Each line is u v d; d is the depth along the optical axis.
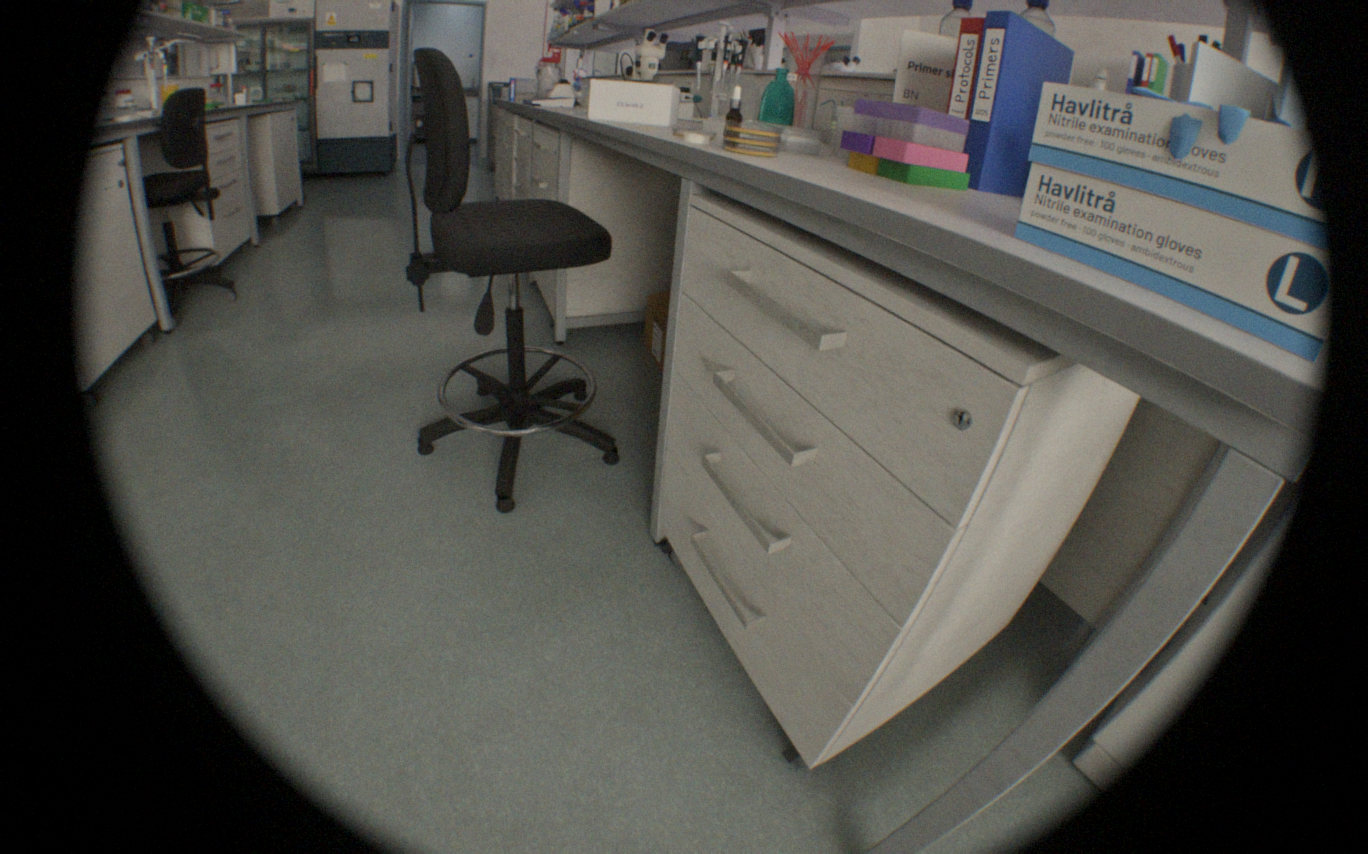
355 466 1.179
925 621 0.480
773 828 0.565
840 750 0.623
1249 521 0.190
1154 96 0.268
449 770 0.579
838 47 4.587
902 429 0.458
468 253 0.974
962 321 0.411
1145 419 0.737
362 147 4.751
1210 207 0.238
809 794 0.618
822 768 0.661
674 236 2.113
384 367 1.651
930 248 0.383
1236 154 0.218
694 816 0.578
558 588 0.973
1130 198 0.289
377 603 0.834
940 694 0.789
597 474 1.337
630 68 2.589
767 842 0.544
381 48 4.466
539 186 1.968
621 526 1.172
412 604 0.855
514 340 1.295
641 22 2.677
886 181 0.647
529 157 2.400
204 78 2.710
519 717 0.694
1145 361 0.257
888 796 0.608
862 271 0.516
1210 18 0.749
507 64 5.931
